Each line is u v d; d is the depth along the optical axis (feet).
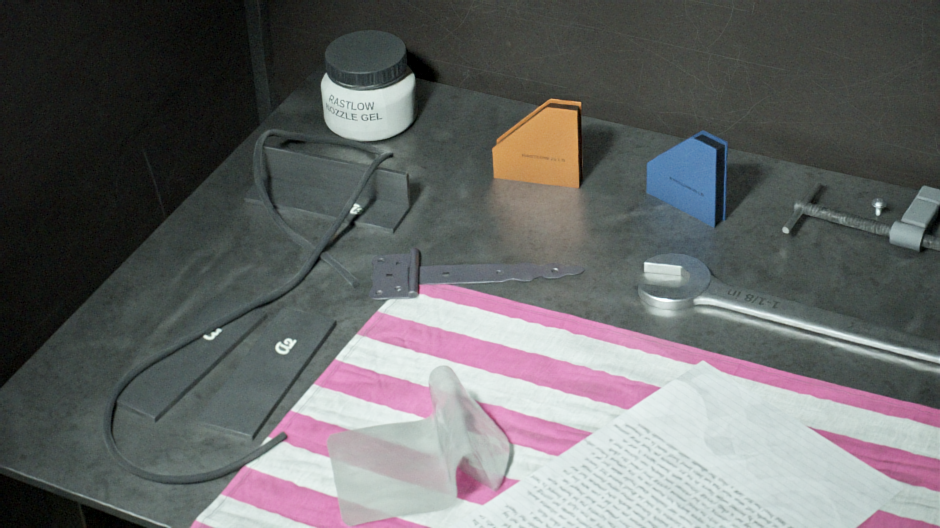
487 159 5.840
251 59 6.497
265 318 5.171
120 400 4.849
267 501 4.572
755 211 5.620
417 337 5.117
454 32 6.166
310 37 6.412
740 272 5.374
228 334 5.088
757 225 5.562
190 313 5.190
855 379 4.985
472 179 5.750
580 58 6.028
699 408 4.882
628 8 5.864
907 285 5.323
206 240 5.474
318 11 6.341
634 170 5.795
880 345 5.072
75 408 4.844
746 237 5.513
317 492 4.604
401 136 5.942
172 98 6.063
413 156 5.850
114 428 4.784
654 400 4.908
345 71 5.802
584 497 4.601
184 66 6.096
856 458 4.722
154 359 4.966
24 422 4.791
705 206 5.539
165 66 5.989
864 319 5.197
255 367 4.975
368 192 5.621
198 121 6.241
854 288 5.312
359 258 5.414
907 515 4.552
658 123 6.040
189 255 5.412
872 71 5.649
